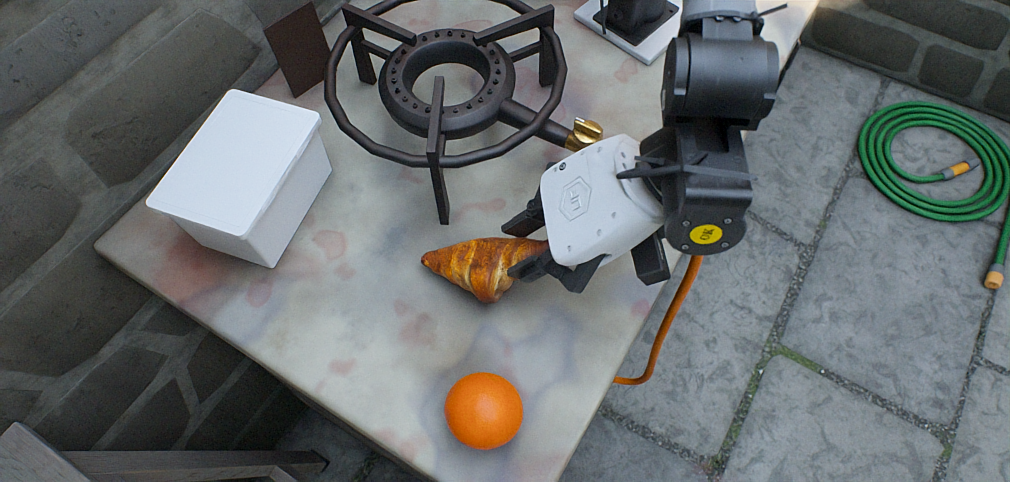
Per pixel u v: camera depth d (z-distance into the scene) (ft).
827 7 6.119
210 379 3.542
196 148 2.264
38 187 2.167
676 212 1.530
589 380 2.171
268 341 2.250
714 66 1.423
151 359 3.049
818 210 5.569
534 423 2.101
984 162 5.745
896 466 4.512
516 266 2.075
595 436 4.632
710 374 4.851
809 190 5.668
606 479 4.482
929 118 5.999
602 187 1.822
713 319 5.068
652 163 1.709
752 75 1.421
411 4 3.093
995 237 5.415
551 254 1.981
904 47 6.011
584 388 2.157
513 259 2.157
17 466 2.299
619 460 4.545
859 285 5.203
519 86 2.826
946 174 5.613
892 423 4.661
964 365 4.867
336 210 2.516
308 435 4.658
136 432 3.190
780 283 5.225
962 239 5.404
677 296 2.876
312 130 2.308
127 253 2.429
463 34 2.540
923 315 5.069
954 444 4.592
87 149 2.261
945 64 5.921
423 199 2.538
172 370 3.225
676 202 1.545
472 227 2.472
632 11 2.786
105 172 2.365
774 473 4.495
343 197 2.546
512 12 3.059
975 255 5.328
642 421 4.685
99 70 2.174
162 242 2.452
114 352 2.821
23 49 1.933
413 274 2.375
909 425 4.653
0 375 2.381
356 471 4.539
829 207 5.594
